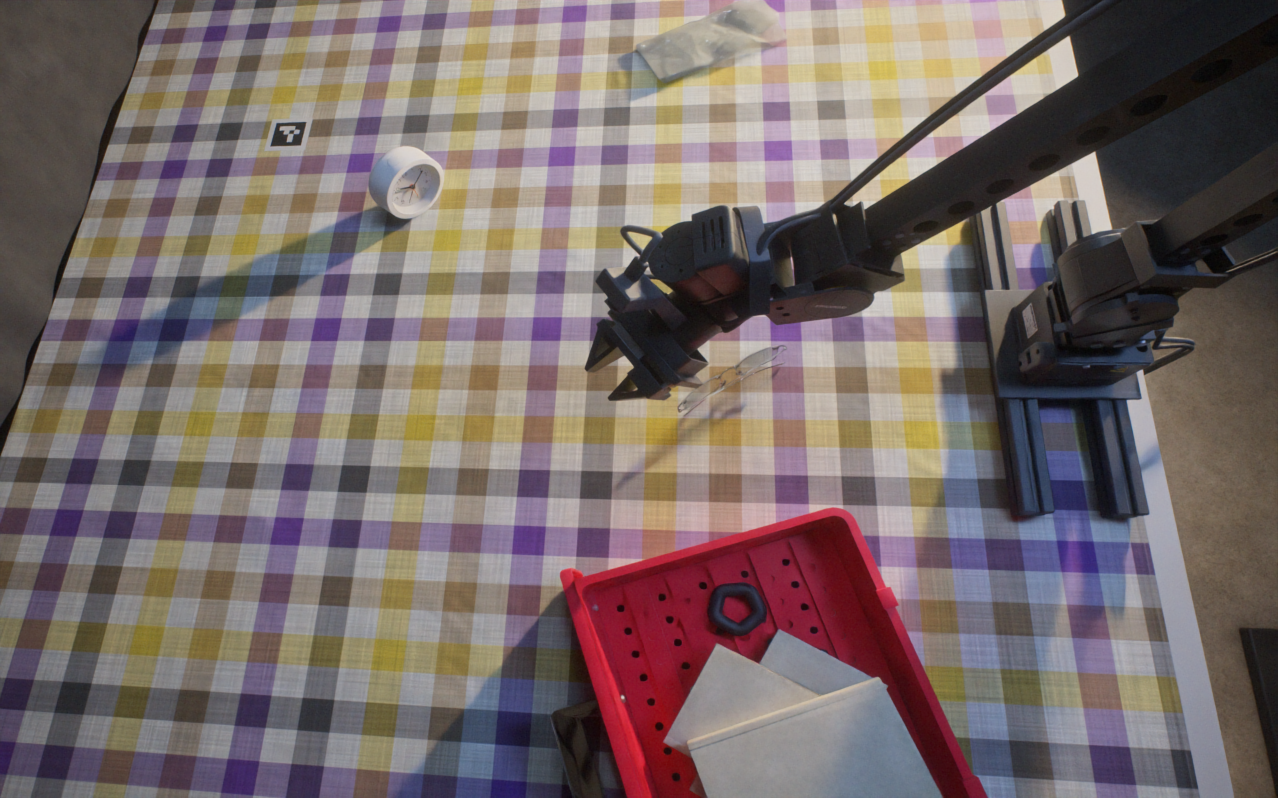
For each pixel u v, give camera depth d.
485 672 0.705
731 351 0.794
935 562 0.697
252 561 0.768
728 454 0.755
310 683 0.719
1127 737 0.631
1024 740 0.638
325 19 1.036
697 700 0.611
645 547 0.731
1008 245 0.771
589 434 0.779
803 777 0.560
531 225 0.877
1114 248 0.546
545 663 0.703
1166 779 0.617
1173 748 0.624
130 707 0.729
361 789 0.680
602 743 0.673
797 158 0.871
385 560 0.754
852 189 0.473
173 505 0.800
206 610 0.755
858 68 0.908
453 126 0.943
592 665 0.618
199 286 0.898
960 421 0.742
